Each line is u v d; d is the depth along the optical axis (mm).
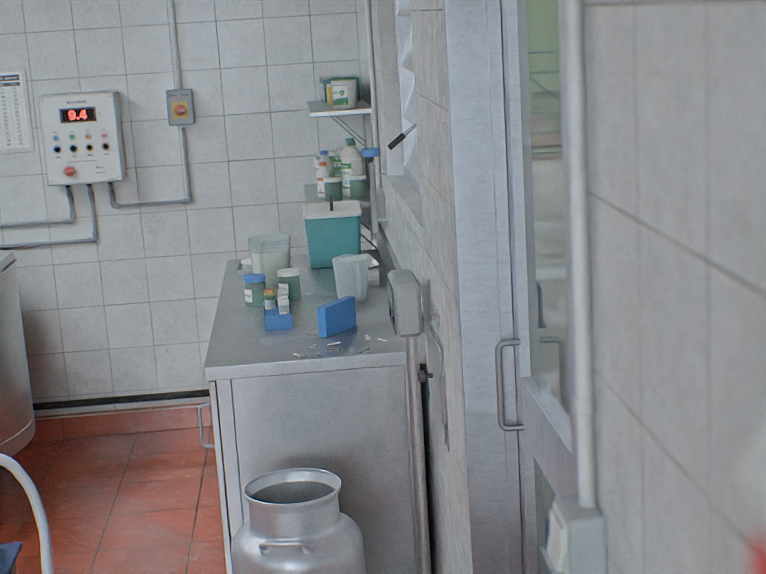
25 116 5413
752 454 385
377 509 3545
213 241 5595
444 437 3022
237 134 5507
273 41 5437
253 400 3452
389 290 3313
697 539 1079
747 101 883
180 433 5701
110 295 5609
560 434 2222
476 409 2650
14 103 5398
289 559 2994
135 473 5229
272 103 5491
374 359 3430
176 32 5379
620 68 1212
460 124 2523
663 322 1131
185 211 5558
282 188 5571
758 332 896
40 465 5396
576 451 1546
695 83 993
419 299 3201
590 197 1375
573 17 1326
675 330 1097
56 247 5546
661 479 1177
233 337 3696
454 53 2493
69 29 5360
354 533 3109
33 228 5521
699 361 1036
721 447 996
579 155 1356
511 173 2497
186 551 4430
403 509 3551
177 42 5388
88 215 5528
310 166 5560
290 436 3481
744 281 916
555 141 2159
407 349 3312
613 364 1329
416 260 3500
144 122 5465
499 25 2477
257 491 3173
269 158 5539
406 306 3195
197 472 5197
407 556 3582
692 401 1063
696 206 1013
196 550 4432
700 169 996
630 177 1206
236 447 3462
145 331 5655
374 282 4245
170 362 5693
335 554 3025
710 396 1014
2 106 5397
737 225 922
